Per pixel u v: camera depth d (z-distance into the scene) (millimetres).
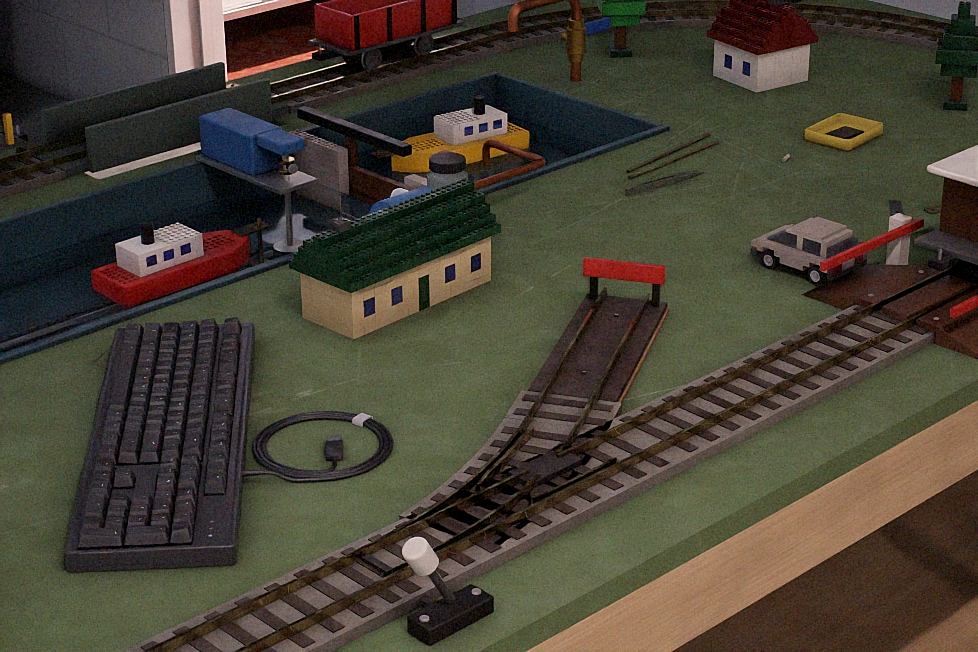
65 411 1909
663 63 2901
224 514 1694
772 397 1899
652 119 2674
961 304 1983
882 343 2006
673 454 1798
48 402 1927
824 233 2159
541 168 2489
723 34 2800
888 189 2429
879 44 2978
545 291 2158
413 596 1587
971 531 2846
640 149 2567
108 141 2505
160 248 2287
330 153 2566
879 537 2834
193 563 1647
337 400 1925
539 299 2139
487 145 2448
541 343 2038
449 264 2128
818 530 1832
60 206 2392
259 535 1696
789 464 1801
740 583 1766
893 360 1987
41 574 1642
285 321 2093
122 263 2300
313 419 1887
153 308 2119
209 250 2348
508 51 2962
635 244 2277
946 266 2084
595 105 2711
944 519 2878
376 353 2020
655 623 1692
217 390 1882
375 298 2058
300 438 1855
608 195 2419
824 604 2677
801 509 1800
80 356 2020
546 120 2790
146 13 4880
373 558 1630
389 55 2899
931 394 1926
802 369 1954
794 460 1808
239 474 1753
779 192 2423
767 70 2772
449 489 1743
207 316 2106
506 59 2926
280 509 1736
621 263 2074
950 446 1957
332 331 2069
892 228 2189
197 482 1734
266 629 1546
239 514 1710
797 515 1798
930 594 2697
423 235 2096
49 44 5274
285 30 5867
